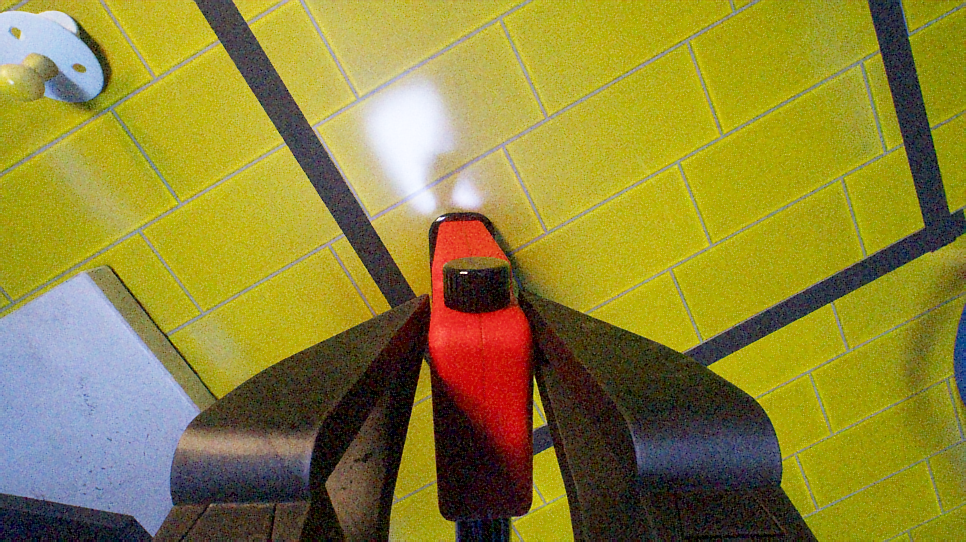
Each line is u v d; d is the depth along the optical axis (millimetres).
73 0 209
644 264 261
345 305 255
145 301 246
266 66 221
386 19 220
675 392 60
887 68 242
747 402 57
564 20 225
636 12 227
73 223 234
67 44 197
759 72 238
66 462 248
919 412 301
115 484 253
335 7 217
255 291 249
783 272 268
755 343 279
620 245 257
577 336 85
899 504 320
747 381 285
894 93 246
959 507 324
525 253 254
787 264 267
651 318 270
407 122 232
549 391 101
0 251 235
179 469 55
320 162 234
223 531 52
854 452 305
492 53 227
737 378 284
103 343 232
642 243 258
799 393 290
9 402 237
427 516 295
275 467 54
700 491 54
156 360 237
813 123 247
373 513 83
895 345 286
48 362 233
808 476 308
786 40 235
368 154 235
